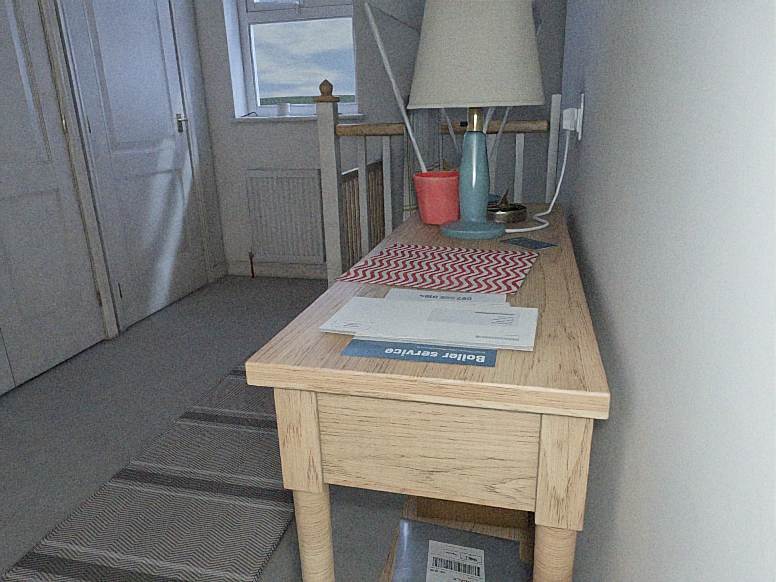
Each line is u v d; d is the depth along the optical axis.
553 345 0.549
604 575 0.555
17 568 1.336
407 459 0.551
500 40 0.862
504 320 0.597
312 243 3.437
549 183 2.128
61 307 2.436
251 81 3.476
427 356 0.532
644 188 0.457
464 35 0.864
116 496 1.579
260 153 3.435
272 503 1.533
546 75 2.916
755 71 0.237
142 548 1.388
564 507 0.518
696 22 0.330
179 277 3.249
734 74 0.262
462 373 0.497
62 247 2.429
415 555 0.960
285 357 0.540
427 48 0.909
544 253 0.889
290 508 1.511
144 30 2.858
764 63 0.228
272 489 1.591
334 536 1.416
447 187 1.089
